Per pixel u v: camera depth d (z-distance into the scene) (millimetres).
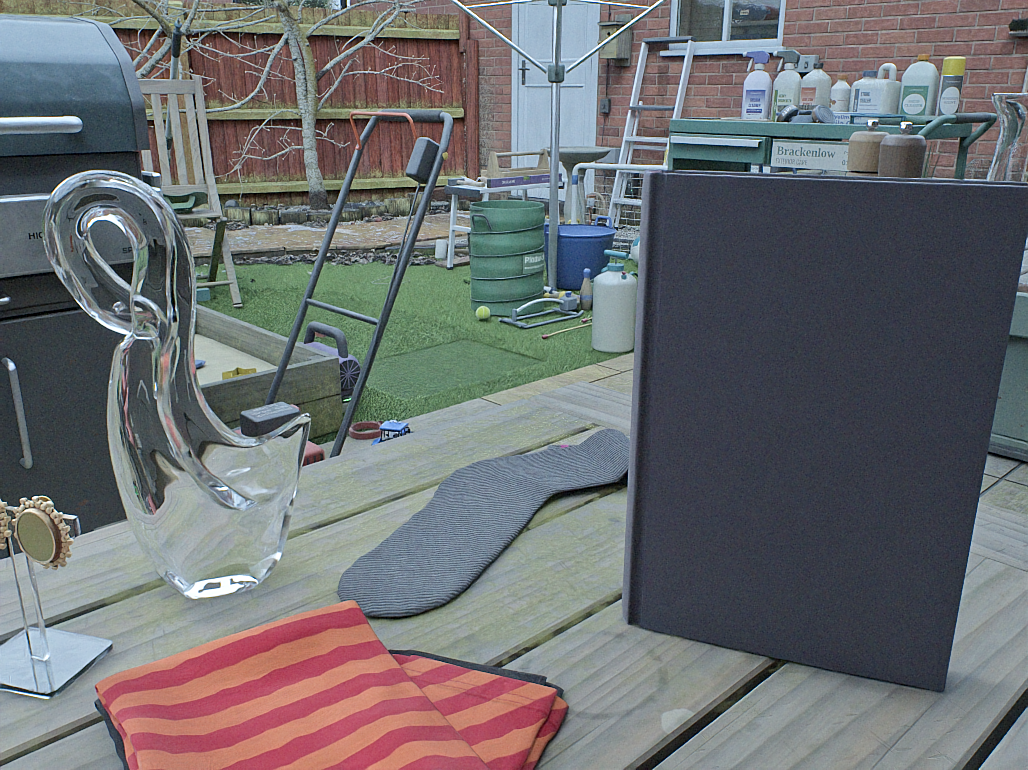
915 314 381
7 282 1472
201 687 394
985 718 410
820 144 2807
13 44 1459
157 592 509
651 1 6297
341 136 7481
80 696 421
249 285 4901
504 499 616
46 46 1491
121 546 559
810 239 387
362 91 7472
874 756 386
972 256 367
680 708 415
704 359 420
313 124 6900
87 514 1647
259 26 6936
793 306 398
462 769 351
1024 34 4649
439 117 2185
